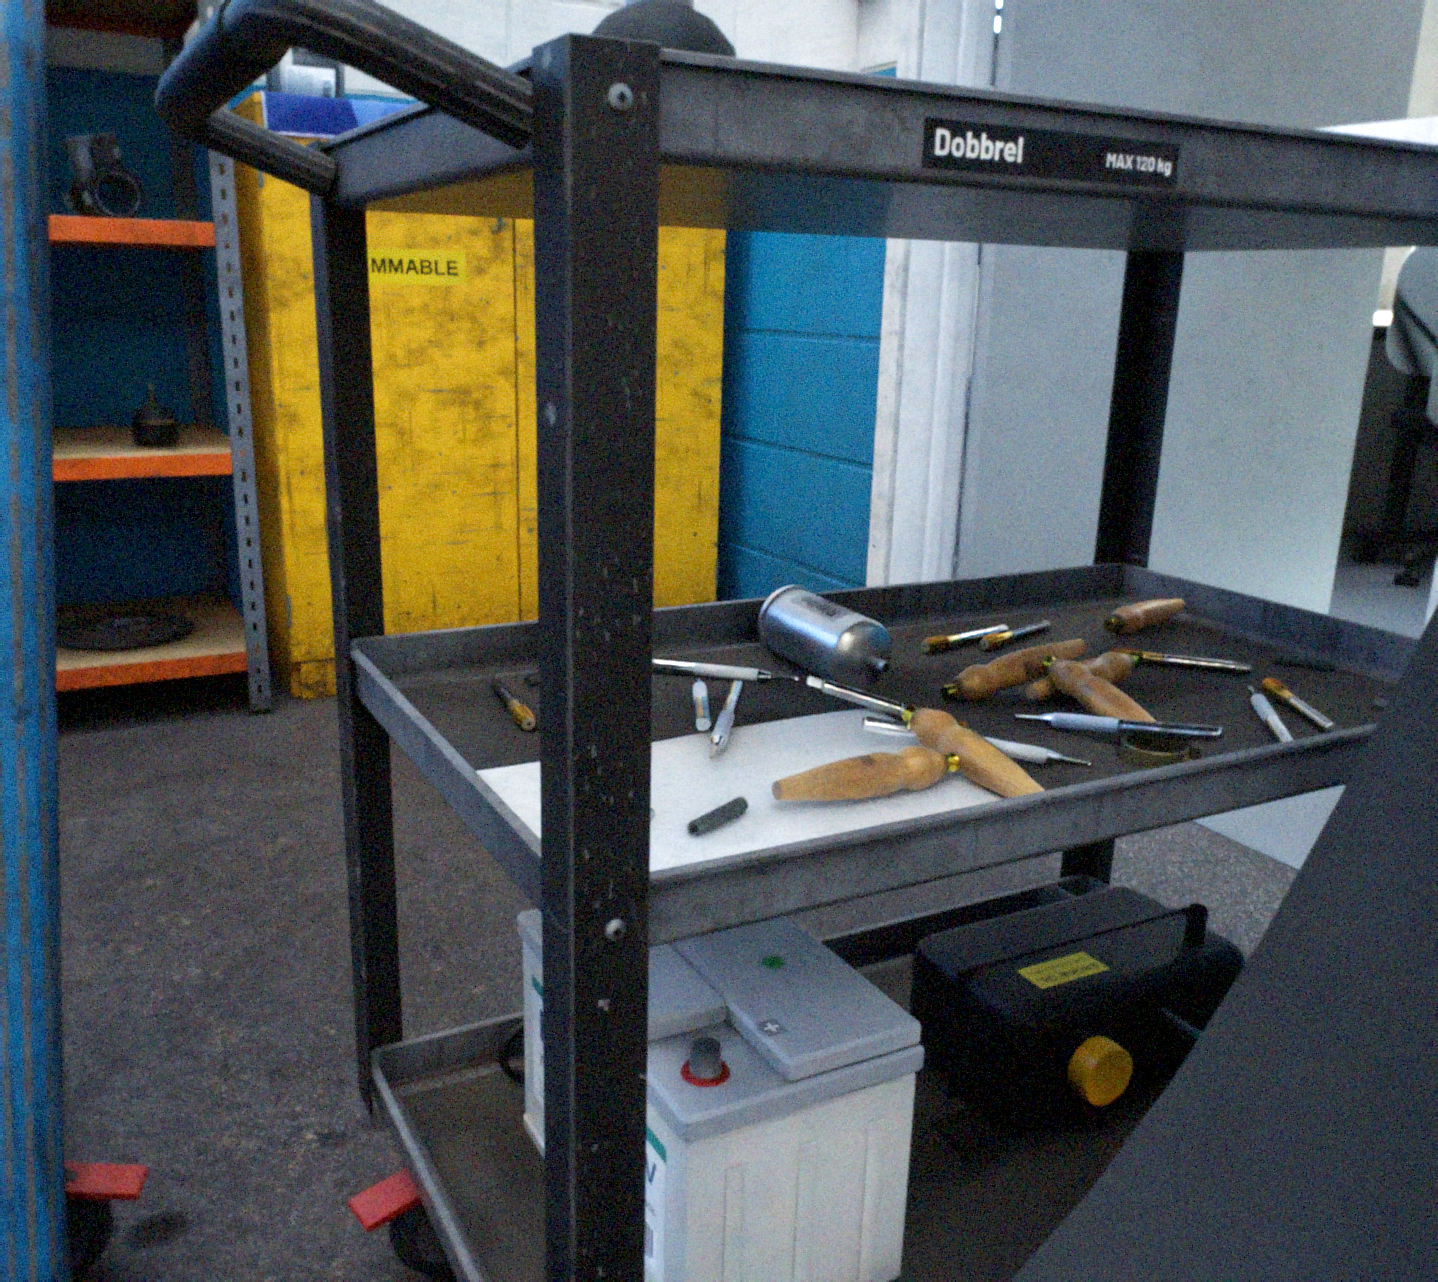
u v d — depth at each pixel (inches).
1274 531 105.38
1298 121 95.40
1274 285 98.49
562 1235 23.53
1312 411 103.80
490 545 98.60
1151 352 47.73
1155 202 24.07
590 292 18.75
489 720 34.01
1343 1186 24.93
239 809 74.68
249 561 106.46
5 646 19.28
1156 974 39.87
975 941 41.31
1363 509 176.84
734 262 106.31
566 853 21.19
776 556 105.55
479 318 93.84
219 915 62.13
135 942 59.40
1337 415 105.21
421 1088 40.35
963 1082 39.91
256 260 88.80
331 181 31.17
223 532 106.79
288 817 73.74
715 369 103.94
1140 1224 26.72
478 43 106.71
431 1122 38.68
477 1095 40.03
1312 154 25.38
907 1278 33.00
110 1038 51.84
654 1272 30.92
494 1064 41.69
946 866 25.50
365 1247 40.94
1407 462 171.90
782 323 100.72
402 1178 38.87
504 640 38.40
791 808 27.51
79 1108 47.42
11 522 18.87
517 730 33.29
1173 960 40.52
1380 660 40.53
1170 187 23.84
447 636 37.52
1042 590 48.24
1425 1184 23.93
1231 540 103.44
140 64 95.70
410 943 59.95
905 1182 32.16
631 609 20.38
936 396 89.01
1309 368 102.42
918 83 20.62
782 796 26.78
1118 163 23.12
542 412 20.04
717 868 22.63
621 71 18.16
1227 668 40.06
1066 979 39.10
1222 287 96.22
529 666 38.88
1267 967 26.59
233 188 81.94
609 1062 22.40
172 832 71.33
